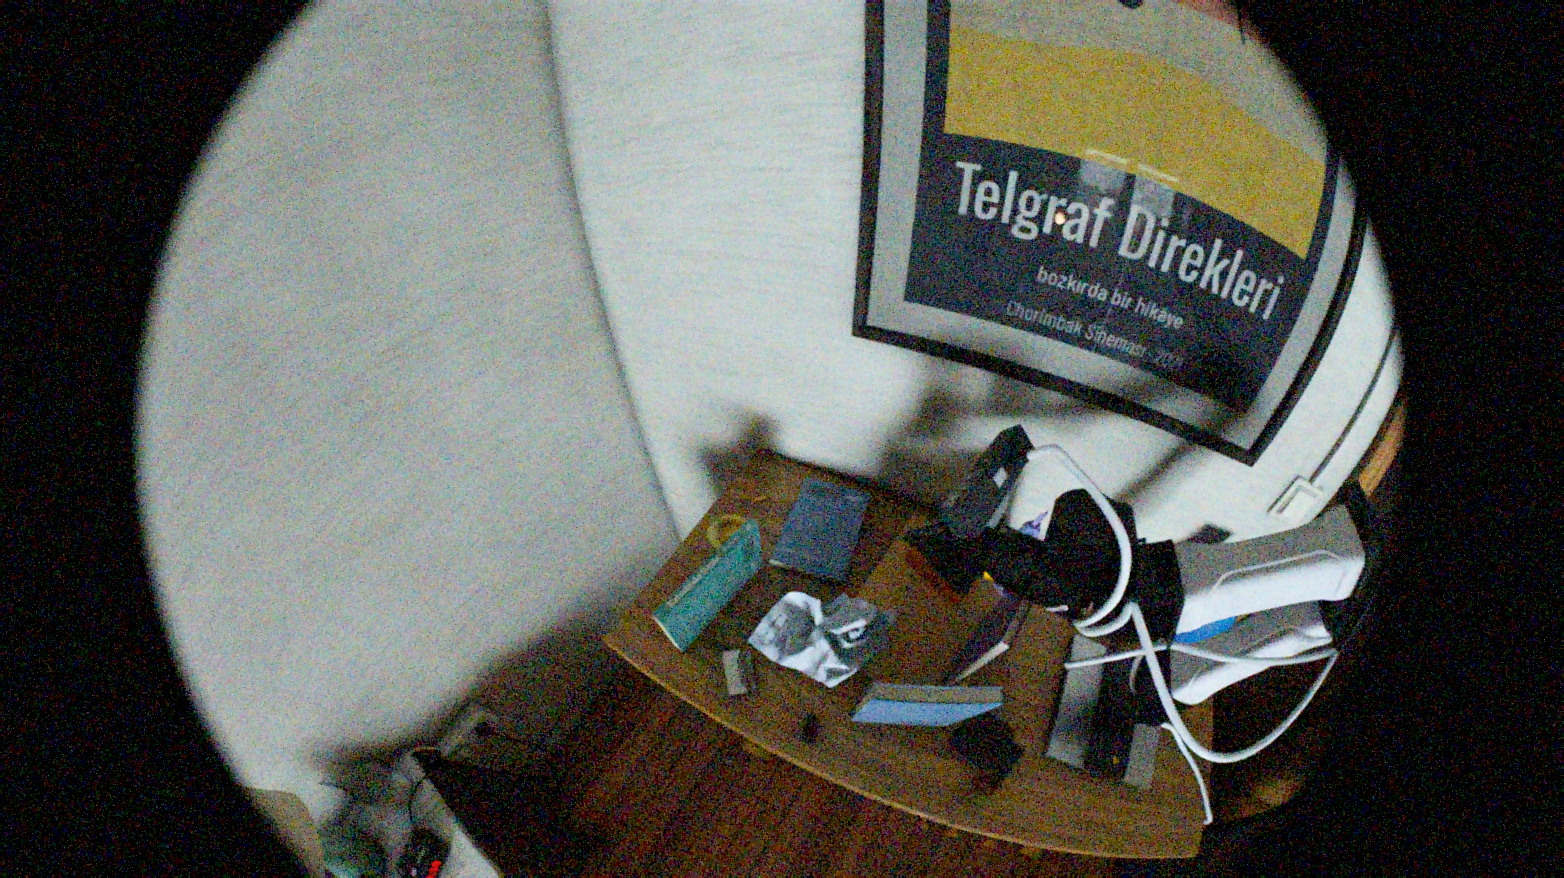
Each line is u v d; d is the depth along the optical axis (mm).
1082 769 298
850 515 642
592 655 1067
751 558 544
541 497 770
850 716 412
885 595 537
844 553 586
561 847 573
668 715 1102
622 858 718
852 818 831
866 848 750
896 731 391
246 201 141
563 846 584
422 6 199
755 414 747
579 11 352
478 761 673
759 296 574
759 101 379
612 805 850
